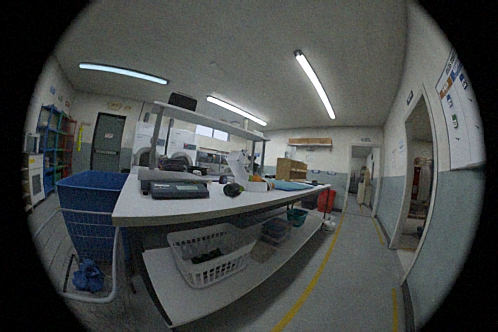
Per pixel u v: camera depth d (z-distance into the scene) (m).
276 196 0.766
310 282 0.912
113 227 0.530
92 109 1.602
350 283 0.761
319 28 0.831
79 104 1.160
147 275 0.250
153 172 0.580
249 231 1.579
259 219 2.038
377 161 3.555
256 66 1.788
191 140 3.193
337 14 0.545
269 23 0.923
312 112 3.170
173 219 0.310
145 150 2.315
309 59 1.413
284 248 1.225
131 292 0.401
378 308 0.304
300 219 1.765
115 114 2.264
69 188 0.260
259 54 1.499
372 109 2.080
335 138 3.684
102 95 1.757
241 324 0.469
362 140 3.081
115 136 2.492
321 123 3.773
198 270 0.552
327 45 1.050
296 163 2.251
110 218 0.519
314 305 0.614
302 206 3.826
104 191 0.496
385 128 2.359
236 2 0.637
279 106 3.193
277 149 5.159
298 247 1.243
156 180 0.459
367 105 2.026
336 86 1.847
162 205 0.351
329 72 1.557
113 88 1.756
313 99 2.523
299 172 2.209
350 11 0.428
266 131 5.591
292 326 0.440
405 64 0.564
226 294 0.578
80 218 0.313
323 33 0.885
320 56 1.288
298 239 1.429
